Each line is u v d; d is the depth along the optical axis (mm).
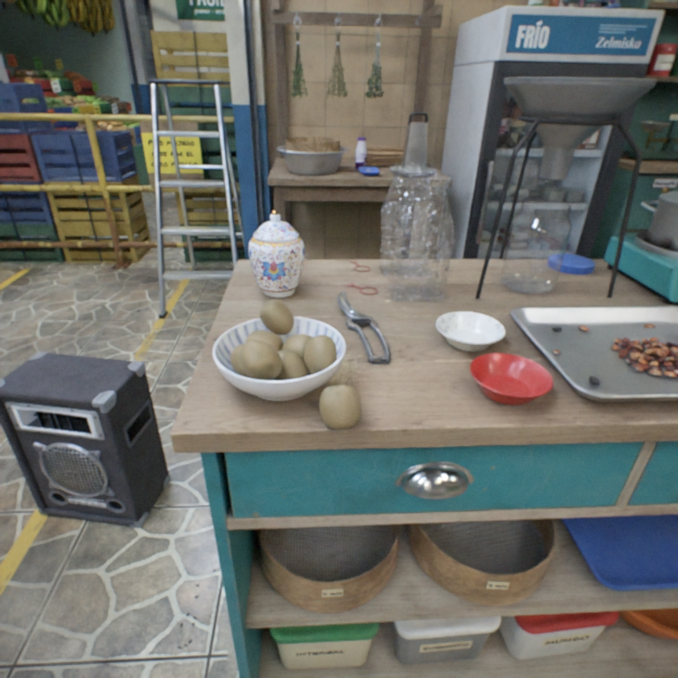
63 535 1366
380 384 595
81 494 1359
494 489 620
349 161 2331
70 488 1340
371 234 2685
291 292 836
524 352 674
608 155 1920
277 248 769
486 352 672
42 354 1344
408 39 2216
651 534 948
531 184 1960
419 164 1976
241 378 506
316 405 554
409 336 711
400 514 636
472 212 2017
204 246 3305
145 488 1394
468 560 870
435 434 527
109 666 1063
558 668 987
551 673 978
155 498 1462
